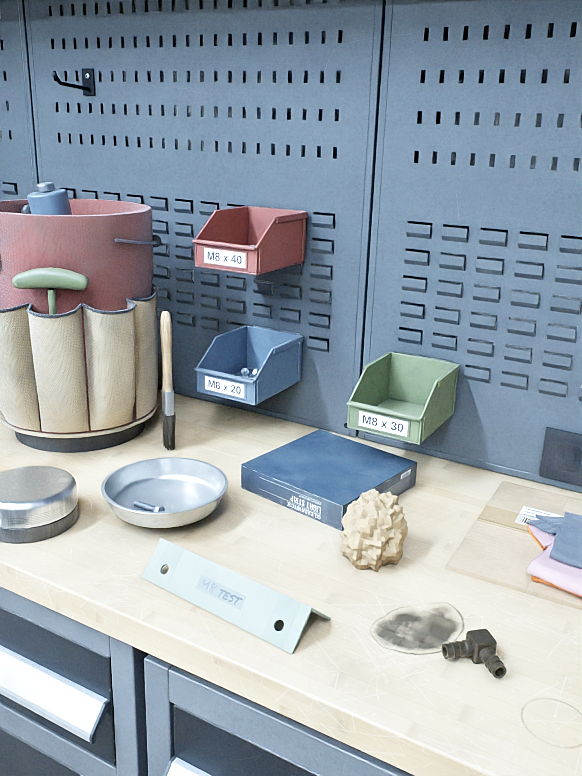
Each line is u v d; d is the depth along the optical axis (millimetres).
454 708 638
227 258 1041
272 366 1111
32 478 909
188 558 788
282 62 1077
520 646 718
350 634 726
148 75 1292
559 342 988
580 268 1026
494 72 939
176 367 1332
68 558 835
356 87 1033
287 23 1058
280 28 1065
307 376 1199
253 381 1072
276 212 1135
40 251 982
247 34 1093
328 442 1077
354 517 834
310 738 678
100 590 780
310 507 934
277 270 1174
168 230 1260
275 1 1142
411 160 1021
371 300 1107
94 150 1293
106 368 1029
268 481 972
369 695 649
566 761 589
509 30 992
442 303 1054
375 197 1061
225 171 1173
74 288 981
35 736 909
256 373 1188
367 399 1056
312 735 677
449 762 591
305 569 830
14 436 1148
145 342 1100
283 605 719
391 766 648
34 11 1277
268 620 718
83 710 816
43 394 1022
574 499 1002
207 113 1161
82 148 1305
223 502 970
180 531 898
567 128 915
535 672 684
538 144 936
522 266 980
